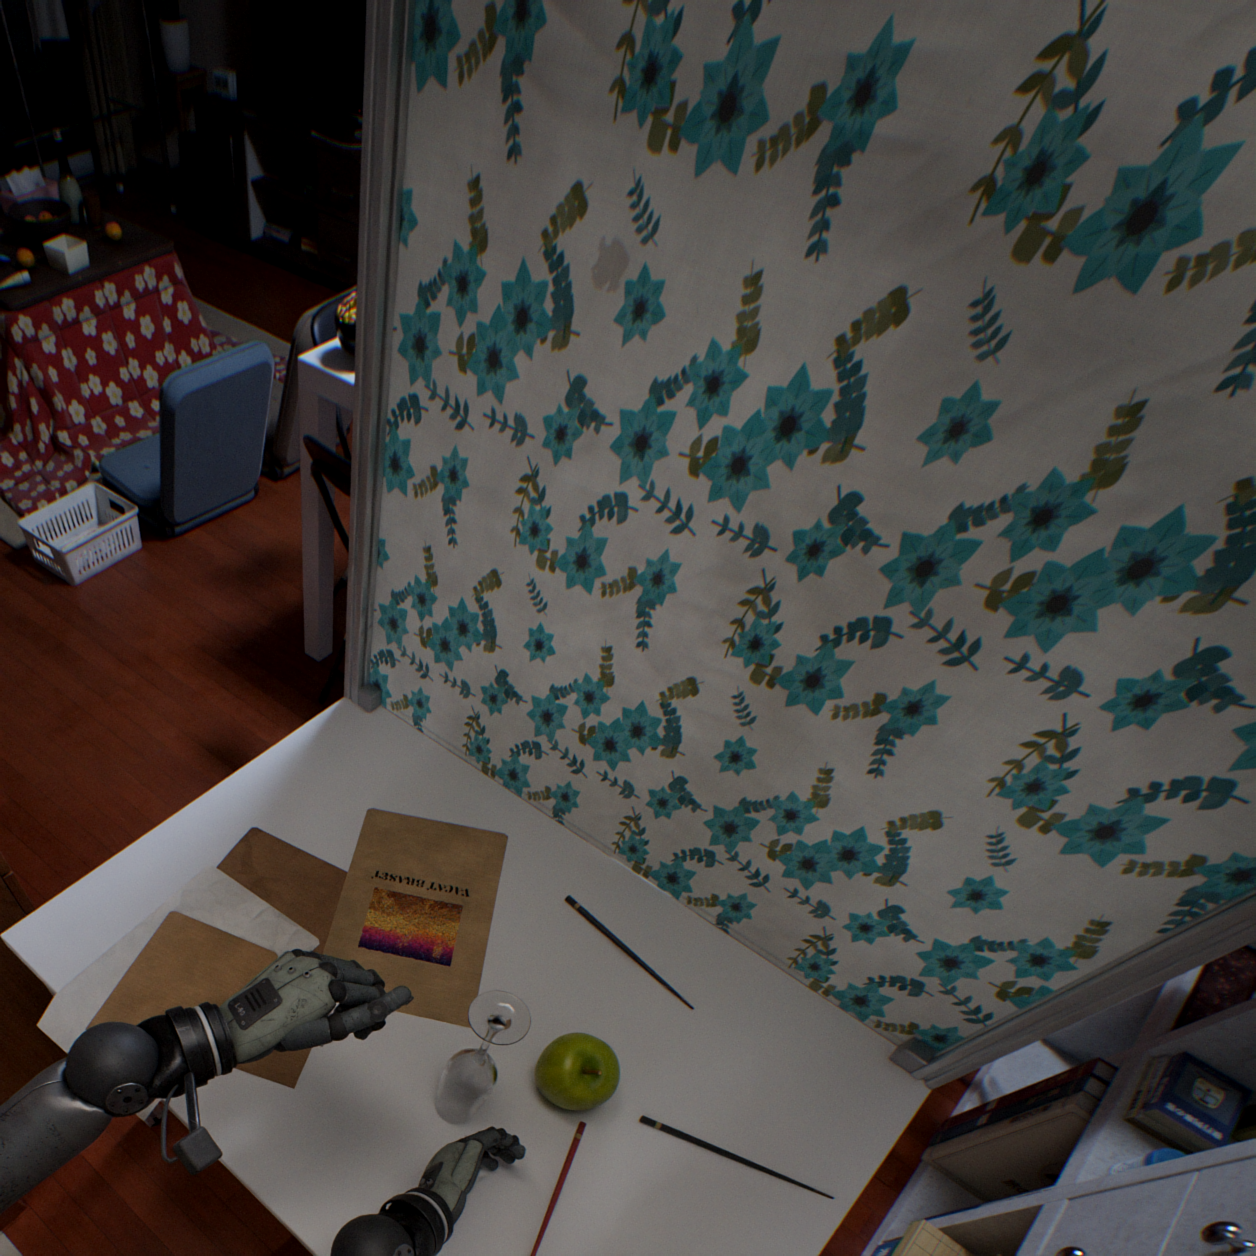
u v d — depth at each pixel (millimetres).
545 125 530
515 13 503
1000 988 708
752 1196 756
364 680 1054
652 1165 771
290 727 2063
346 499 2565
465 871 941
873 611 582
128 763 1999
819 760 687
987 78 392
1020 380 452
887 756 644
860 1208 1465
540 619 798
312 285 3320
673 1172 767
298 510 2534
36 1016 1230
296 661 2187
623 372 595
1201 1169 894
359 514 852
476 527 779
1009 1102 1344
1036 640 525
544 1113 796
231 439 2256
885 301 470
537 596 782
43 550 2402
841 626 604
